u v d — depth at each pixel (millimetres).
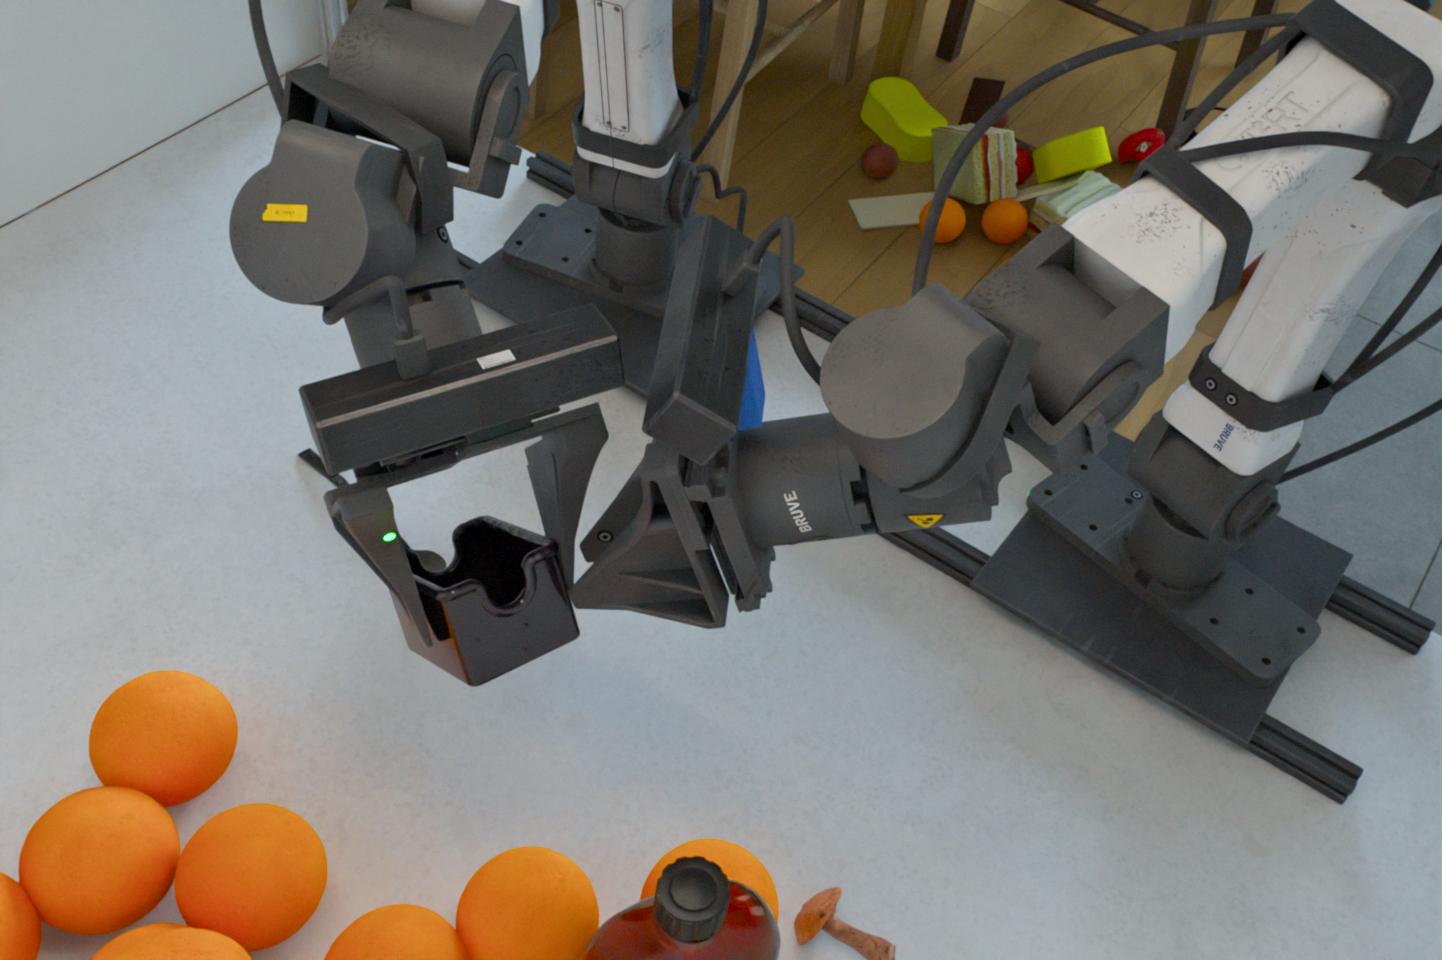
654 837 894
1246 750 977
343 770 904
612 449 1096
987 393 611
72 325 1125
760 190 2587
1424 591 2128
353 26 661
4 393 1075
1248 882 914
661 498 665
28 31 1122
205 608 971
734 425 579
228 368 1112
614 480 1076
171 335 1128
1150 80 2925
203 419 1077
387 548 673
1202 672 981
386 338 666
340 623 973
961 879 896
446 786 903
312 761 906
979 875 898
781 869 888
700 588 682
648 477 634
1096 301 647
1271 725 967
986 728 967
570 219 1207
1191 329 673
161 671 865
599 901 864
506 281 1165
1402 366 2439
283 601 980
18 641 943
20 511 1008
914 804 925
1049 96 2859
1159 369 675
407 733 924
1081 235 658
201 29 1252
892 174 2654
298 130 601
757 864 820
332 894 853
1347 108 661
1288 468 2263
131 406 1078
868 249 2511
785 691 971
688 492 632
